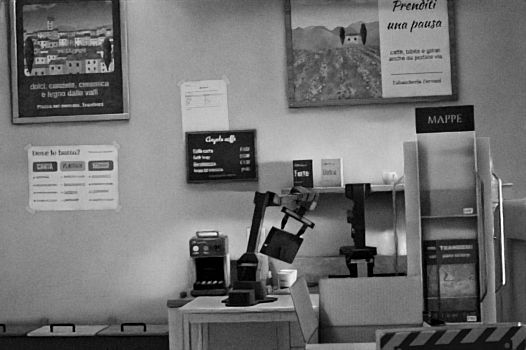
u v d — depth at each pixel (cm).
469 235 421.7
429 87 647.5
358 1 656.9
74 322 673.0
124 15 677.8
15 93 685.6
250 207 660.5
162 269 666.6
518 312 507.9
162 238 667.7
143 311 666.9
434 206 424.4
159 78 673.6
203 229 664.1
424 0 650.8
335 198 653.1
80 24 682.3
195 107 669.0
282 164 659.1
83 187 676.9
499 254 518.0
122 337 635.6
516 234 507.1
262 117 662.5
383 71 652.2
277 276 654.3
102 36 679.8
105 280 671.6
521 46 641.2
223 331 603.5
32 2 687.9
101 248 673.1
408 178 426.6
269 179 659.8
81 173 677.6
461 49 646.6
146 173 671.5
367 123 652.7
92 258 673.6
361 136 652.8
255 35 666.0
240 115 664.6
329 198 653.6
